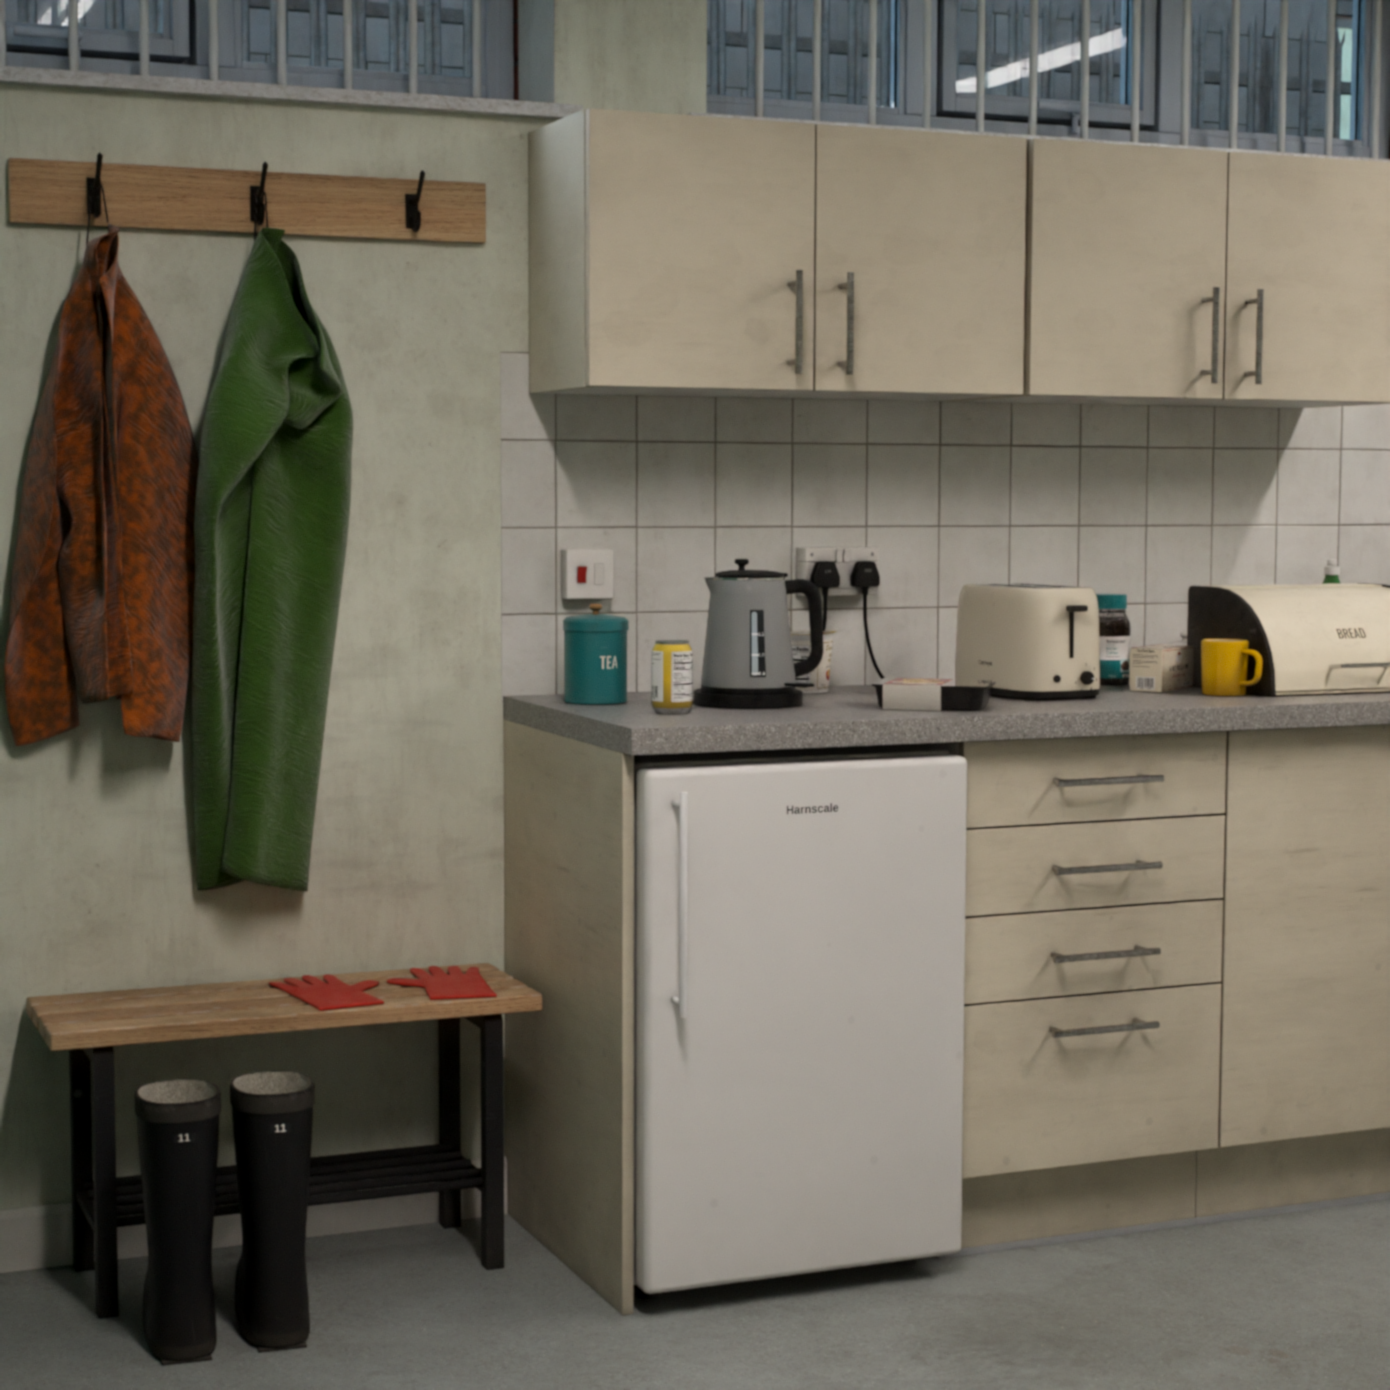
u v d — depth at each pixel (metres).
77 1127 3.894
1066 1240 4.082
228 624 3.910
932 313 4.091
